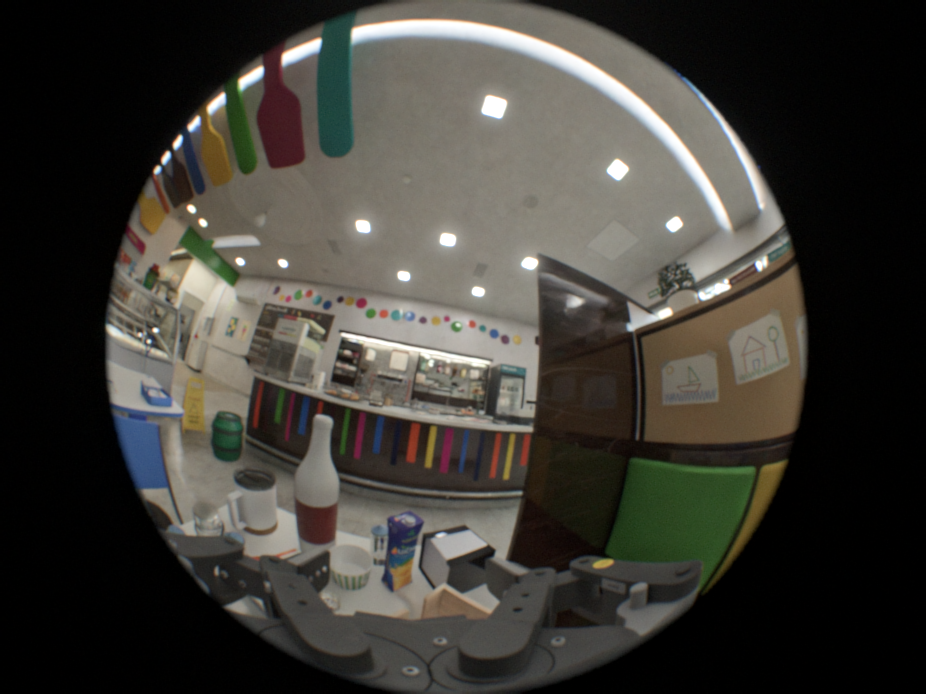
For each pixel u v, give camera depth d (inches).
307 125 32.91
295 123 25.67
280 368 58.02
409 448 63.94
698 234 42.09
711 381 10.56
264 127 20.91
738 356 7.19
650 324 21.21
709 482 6.10
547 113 31.42
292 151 35.25
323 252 116.56
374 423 64.05
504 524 50.58
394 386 134.89
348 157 52.42
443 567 7.47
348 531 34.23
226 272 118.55
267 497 7.46
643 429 19.13
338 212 82.58
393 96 30.17
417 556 10.19
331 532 8.04
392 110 35.47
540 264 23.05
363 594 5.12
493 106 33.31
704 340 12.19
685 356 14.86
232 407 80.17
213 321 119.83
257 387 56.03
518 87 25.09
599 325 22.70
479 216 82.61
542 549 13.86
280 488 38.92
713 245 36.93
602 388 20.28
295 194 65.45
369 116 36.46
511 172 57.49
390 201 77.56
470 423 66.76
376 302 165.87
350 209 81.31
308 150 44.32
